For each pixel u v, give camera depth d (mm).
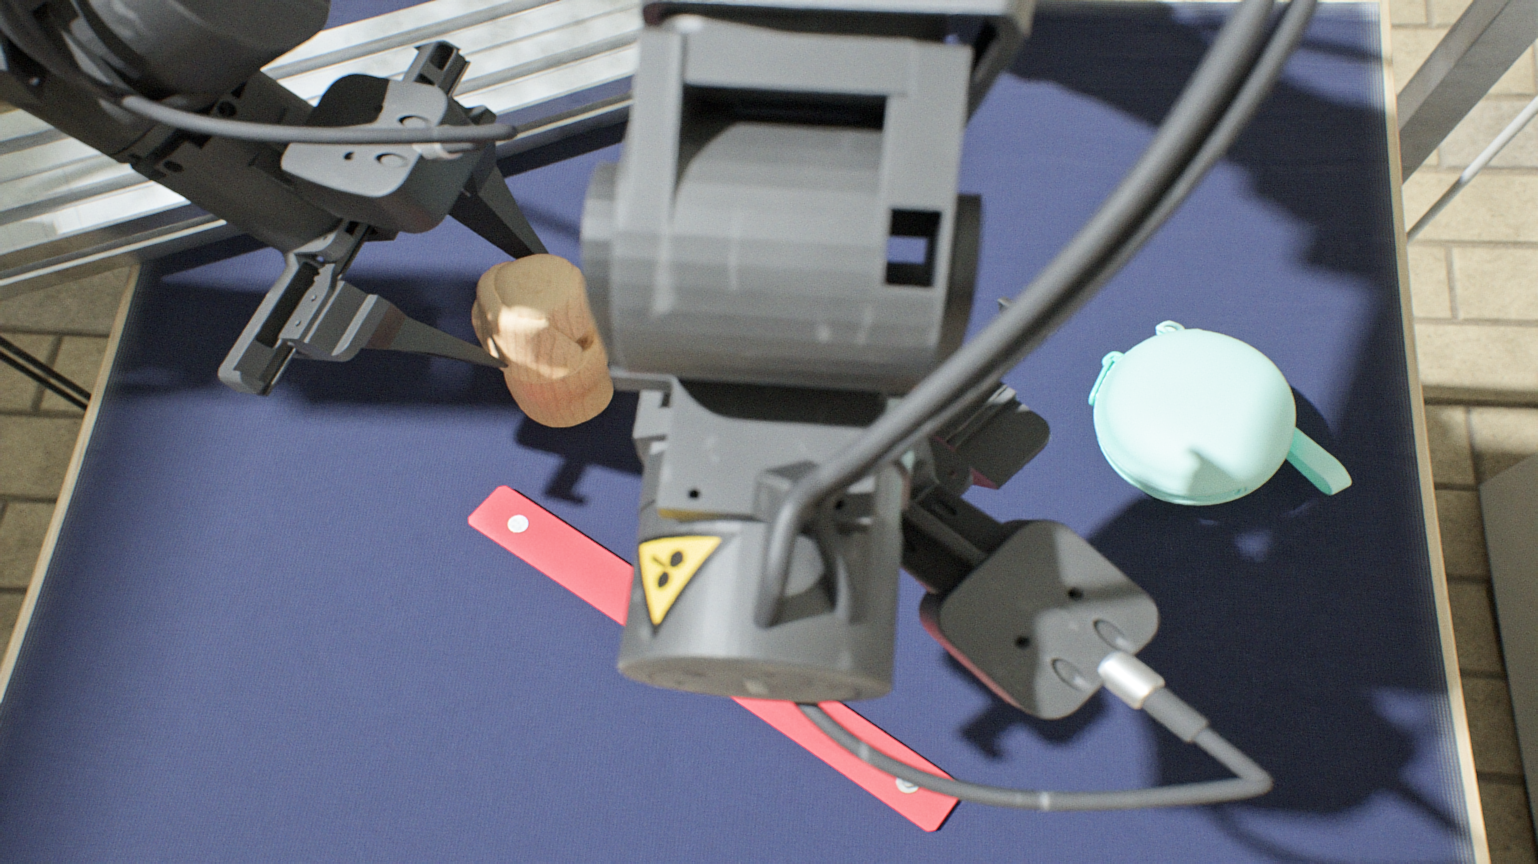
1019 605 355
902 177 240
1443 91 861
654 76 241
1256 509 608
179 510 618
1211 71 216
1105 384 604
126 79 421
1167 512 609
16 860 563
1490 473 1343
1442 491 1338
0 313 1444
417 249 669
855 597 287
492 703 582
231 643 595
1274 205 668
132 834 565
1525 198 1460
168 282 664
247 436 632
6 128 651
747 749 571
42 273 651
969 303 258
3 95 417
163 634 597
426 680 586
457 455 626
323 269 504
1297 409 626
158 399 640
